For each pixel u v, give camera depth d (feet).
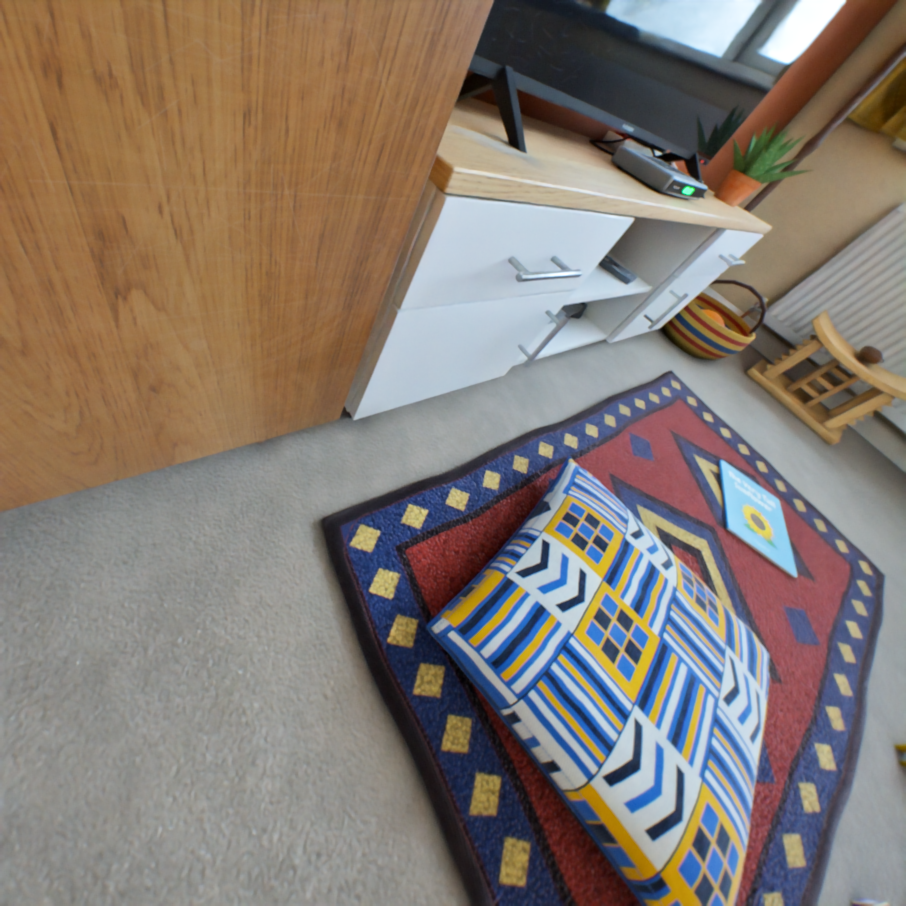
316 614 1.503
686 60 1.937
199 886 0.931
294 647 1.403
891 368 4.187
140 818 0.987
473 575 1.805
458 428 2.466
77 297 0.685
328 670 1.387
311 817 1.101
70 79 0.462
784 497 3.078
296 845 1.048
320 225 0.831
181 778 1.072
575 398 3.120
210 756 1.128
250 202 0.712
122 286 0.713
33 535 1.365
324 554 1.673
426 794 1.222
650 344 4.350
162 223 0.661
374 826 1.129
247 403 1.228
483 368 2.362
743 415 3.910
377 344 1.607
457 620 1.421
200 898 0.915
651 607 1.544
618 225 1.747
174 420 1.110
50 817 0.927
